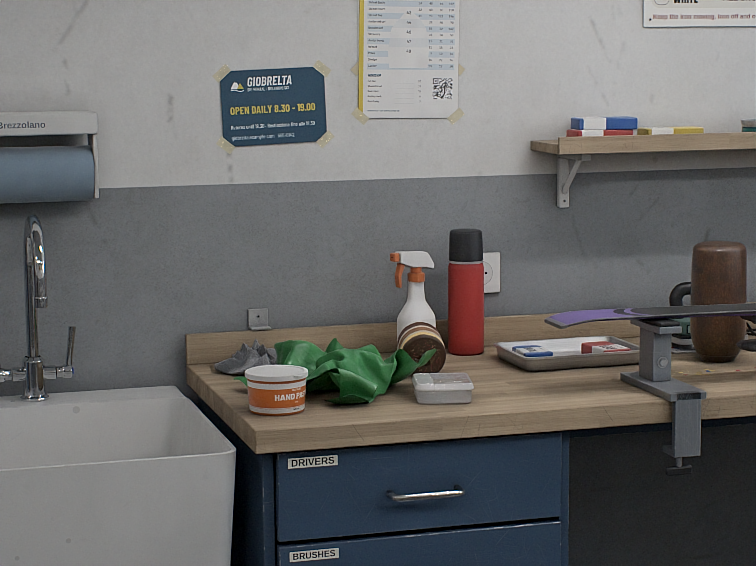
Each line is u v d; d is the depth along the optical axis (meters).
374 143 3.513
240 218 3.454
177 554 2.878
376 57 3.488
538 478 3.034
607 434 3.680
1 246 3.329
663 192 3.709
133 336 3.424
